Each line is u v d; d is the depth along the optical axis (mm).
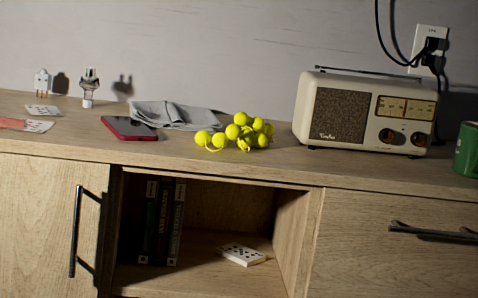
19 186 1254
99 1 1572
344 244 1331
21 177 1250
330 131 1425
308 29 1623
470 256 1358
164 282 1396
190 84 1634
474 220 1339
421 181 1327
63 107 1504
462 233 1299
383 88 1423
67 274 1303
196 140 1346
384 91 1423
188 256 1529
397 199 1316
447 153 1577
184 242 1599
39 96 1572
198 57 1620
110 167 1262
